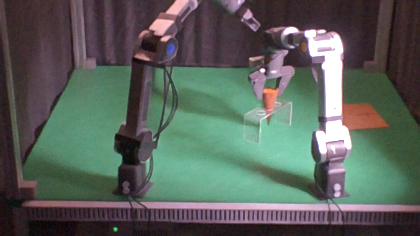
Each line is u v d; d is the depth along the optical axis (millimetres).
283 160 2152
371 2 2814
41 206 1897
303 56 1909
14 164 1882
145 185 1927
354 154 2195
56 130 2330
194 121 2409
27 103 2174
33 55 2270
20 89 2114
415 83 2466
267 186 2004
